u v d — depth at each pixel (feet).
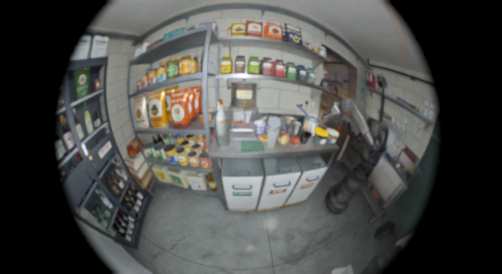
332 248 1.080
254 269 1.170
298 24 2.207
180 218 2.729
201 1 1.163
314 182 3.063
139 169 2.680
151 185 3.072
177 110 2.321
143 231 1.097
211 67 2.707
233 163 4.610
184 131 2.486
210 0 1.263
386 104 1.713
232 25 1.966
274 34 2.021
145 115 2.338
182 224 2.505
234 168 4.747
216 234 2.522
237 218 3.305
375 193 1.689
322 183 4.642
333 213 2.772
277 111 3.981
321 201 3.631
